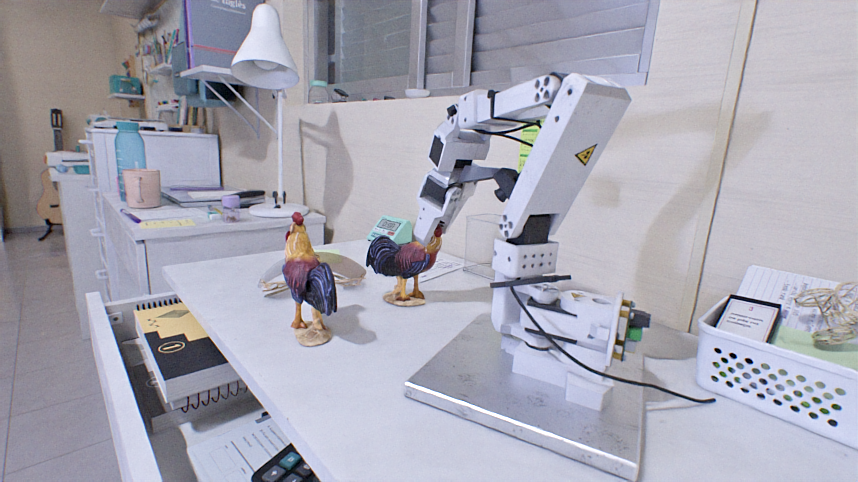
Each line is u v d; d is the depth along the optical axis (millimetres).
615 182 562
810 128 414
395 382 369
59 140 3551
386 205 955
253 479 335
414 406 337
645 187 535
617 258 571
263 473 342
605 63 665
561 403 328
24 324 2017
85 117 3781
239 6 1264
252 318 480
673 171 509
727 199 471
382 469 271
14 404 1449
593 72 681
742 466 292
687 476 280
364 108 979
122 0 2335
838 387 315
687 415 346
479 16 855
